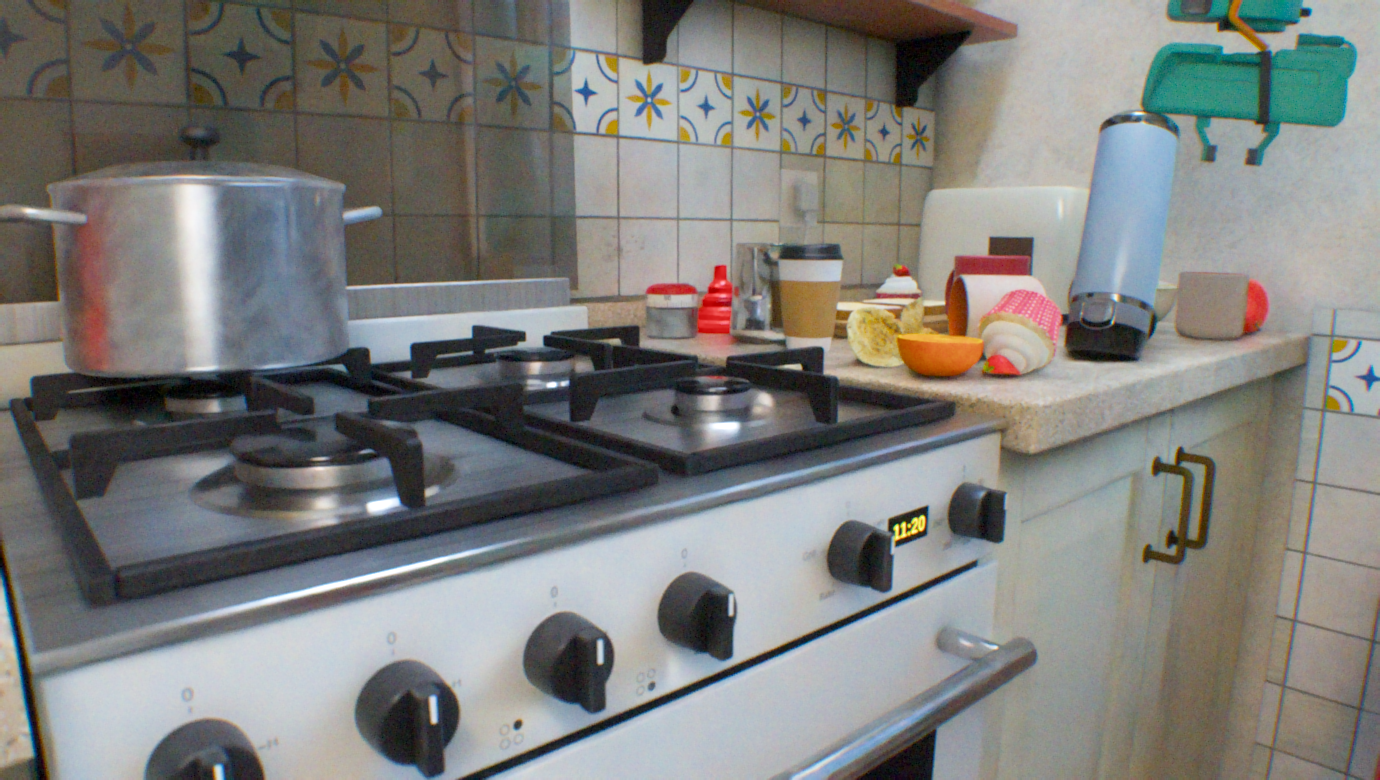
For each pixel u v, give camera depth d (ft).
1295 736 3.896
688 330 3.402
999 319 2.440
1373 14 3.386
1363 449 3.593
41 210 1.722
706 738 1.553
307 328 1.997
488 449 1.805
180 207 1.779
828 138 4.485
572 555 1.336
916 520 1.925
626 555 1.405
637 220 3.770
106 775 0.945
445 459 1.679
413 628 1.179
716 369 2.689
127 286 1.787
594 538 1.363
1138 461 2.873
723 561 1.551
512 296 3.191
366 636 1.136
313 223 1.992
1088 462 2.608
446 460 1.672
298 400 1.616
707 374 2.665
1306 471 3.778
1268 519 3.942
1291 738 3.910
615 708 1.431
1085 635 2.782
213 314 1.837
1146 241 2.777
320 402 2.329
